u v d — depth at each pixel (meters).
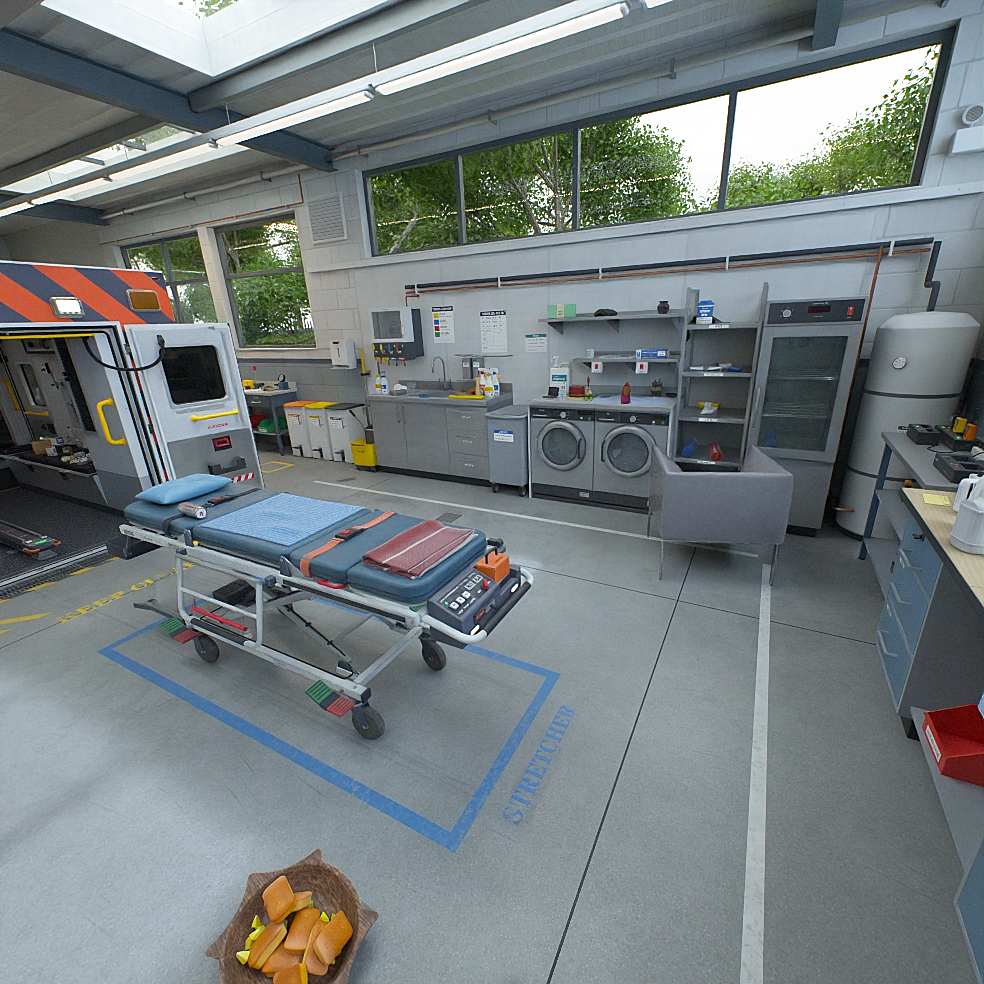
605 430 4.032
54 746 2.027
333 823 1.661
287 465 6.017
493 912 1.395
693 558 3.339
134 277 3.826
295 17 3.118
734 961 1.273
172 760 1.934
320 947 1.239
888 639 2.109
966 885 1.245
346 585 1.741
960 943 1.296
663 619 2.687
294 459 6.279
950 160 3.045
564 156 15.231
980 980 1.138
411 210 15.414
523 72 3.689
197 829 1.663
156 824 1.687
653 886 1.443
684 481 2.822
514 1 2.871
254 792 1.785
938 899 1.391
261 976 1.271
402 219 14.662
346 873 1.509
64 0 2.841
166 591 3.195
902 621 1.969
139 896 1.476
